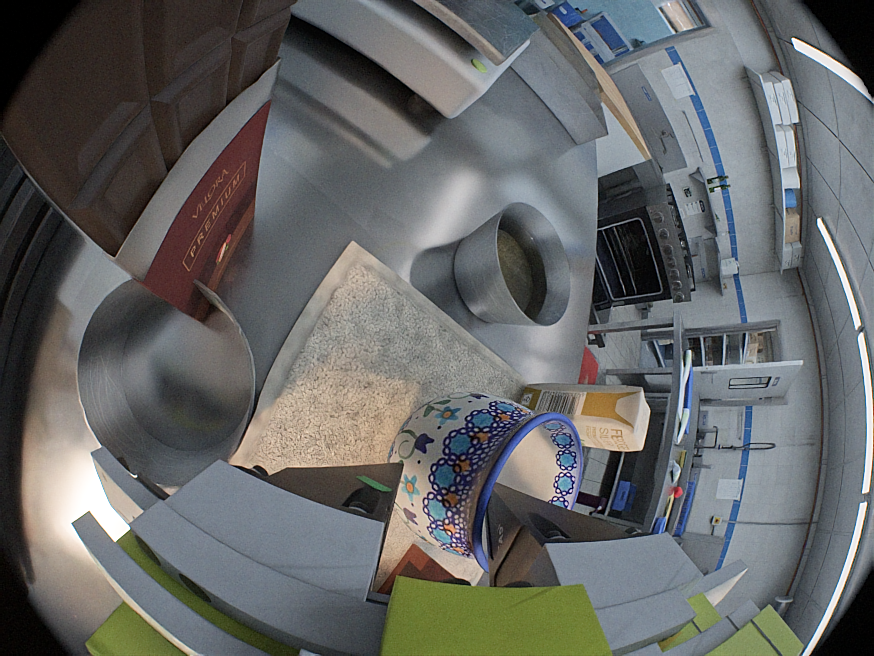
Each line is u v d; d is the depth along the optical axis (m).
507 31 0.151
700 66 0.854
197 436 0.102
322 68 0.146
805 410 1.111
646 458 2.550
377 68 0.175
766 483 1.227
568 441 0.128
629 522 1.869
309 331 0.140
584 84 0.379
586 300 0.336
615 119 0.871
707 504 1.692
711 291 2.655
